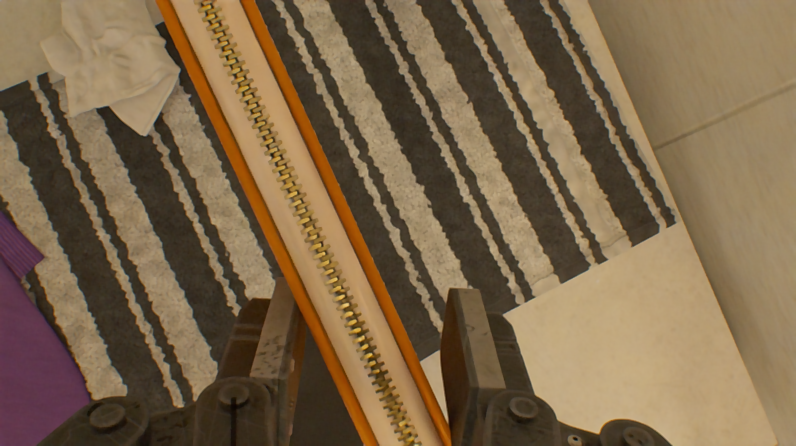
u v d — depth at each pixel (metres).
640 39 0.429
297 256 0.124
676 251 0.395
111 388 0.356
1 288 0.354
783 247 0.365
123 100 0.366
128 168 0.372
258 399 0.105
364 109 0.387
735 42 0.342
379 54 0.392
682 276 0.393
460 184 0.386
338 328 0.124
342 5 0.395
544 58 0.400
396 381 0.127
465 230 0.382
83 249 0.364
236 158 0.123
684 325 0.389
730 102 0.364
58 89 0.375
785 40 0.309
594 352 0.383
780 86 0.323
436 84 0.393
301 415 0.349
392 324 0.129
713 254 0.438
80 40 0.364
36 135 0.371
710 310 0.391
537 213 0.387
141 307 0.363
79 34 0.365
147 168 0.373
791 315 0.380
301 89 0.386
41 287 0.360
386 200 0.381
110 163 0.372
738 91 0.354
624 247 0.388
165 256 0.367
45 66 0.380
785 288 0.377
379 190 0.381
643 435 0.104
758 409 0.386
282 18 0.391
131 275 0.365
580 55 0.402
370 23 0.394
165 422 0.105
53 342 0.354
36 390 0.350
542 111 0.395
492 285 0.379
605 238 0.388
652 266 0.392
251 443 0.096
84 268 0.363
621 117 0.399
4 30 0.381
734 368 0.388
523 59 0.399
